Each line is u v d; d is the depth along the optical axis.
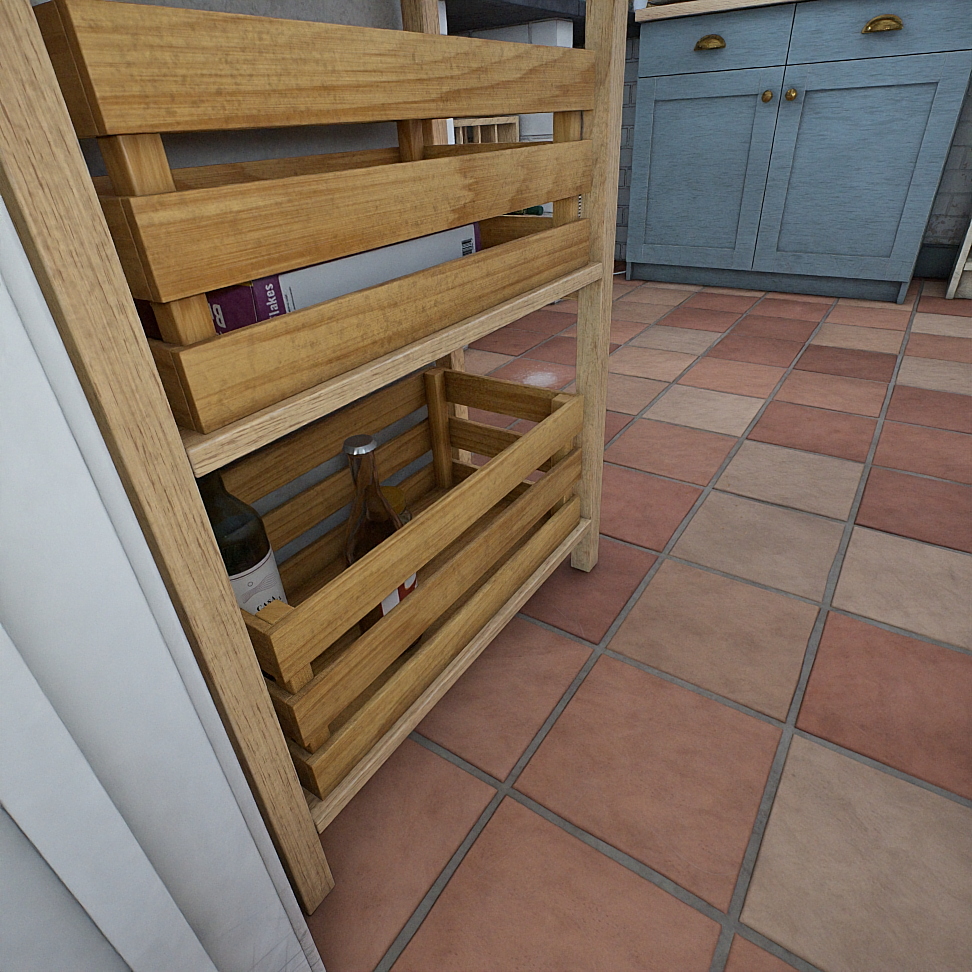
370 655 0.544
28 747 0.229
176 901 0.326
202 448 0.344
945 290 2.203
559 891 0.563
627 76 2.541
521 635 0.842
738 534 1.017
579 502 0.866
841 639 0.807
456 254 0.556
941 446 1.234
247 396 0.371
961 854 0.573
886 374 1.568
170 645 0.290
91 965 0.292
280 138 0.644
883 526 1.013
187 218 0.314
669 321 2.049
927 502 1.068
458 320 0.525
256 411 0.379
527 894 0.562
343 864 0.593
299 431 0.766
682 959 0.514
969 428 1.293
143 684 0.276
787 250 2.182
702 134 2.166
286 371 0.390
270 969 0.412
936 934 0.520
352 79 0.375
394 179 0.424
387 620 0.555
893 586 0.889
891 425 1.324
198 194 0.316
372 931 0.542
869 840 0.588
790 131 2.015
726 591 0.899
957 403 1.399
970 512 1.037
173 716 0.294
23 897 0.255
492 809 0.636
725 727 0.703
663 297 2.313
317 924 0.549
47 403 0.216
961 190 2.207
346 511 0.875
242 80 0.320
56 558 0.232
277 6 0.605
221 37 0.306
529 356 1.821
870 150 1.929
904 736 0.681
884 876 0.560
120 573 0.254
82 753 0.261
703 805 0.626
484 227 0.744
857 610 0.851
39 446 0.217
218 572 0.374
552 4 1.735
